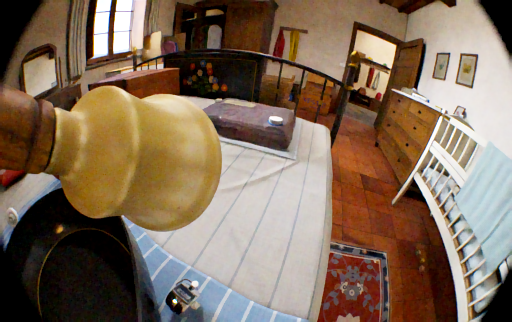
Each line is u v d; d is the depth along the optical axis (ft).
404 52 5.856
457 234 1.186
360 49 14.304
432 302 1.196
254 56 2.466
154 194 0.166
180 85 3.230
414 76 5.113
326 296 1.913
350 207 3.658
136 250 0.410
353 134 8.005
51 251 0.297
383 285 1.923
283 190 1.199
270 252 0.788
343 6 6.572
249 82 2.752
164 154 0.167
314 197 1.169
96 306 0.266
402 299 1.569
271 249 0.804
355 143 7.020
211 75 2.894
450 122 1.872
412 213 3.531
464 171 1.375
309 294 0.605
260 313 0.502
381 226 3.166
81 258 0.405
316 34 8.415
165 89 2.578
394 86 7.453
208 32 8.832
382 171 5.304
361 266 2.334
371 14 6.113
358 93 16.312
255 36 8.171
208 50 2.601
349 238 2.906
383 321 1.316
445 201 1.829
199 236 0.806
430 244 2.513
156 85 2.327
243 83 2.796
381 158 6.223
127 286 0.427
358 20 6.770
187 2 6.870
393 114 5.569
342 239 2.896
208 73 2.889
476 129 1.784
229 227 0.887
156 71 2.290
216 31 9.403
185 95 3.096
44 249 0.253
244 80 2.760
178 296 0.403
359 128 9.202
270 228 0.920
